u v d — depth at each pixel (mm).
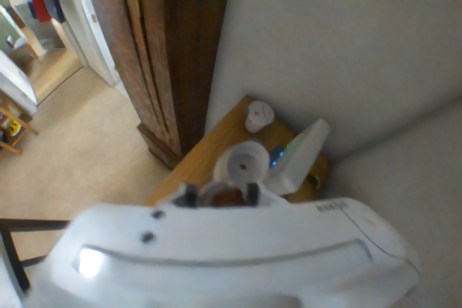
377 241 52
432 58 110
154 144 917
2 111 648
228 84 503
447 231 74
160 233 72
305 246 62
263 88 429
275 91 411
